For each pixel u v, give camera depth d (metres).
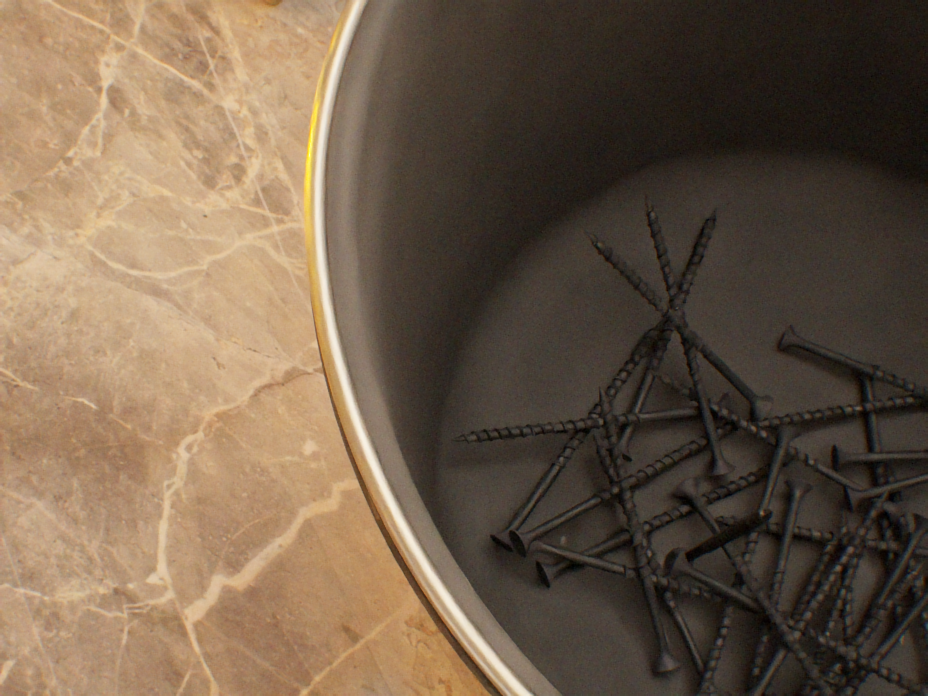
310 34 0.646
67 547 0.594
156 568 0.592
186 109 0.638
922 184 0.603
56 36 0.648
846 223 0.615
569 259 0.610
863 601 0.578
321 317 0.328
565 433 0.595
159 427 0.605
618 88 0.538
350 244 0.341
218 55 0.644
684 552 0.565
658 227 0.567
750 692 0.538
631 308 0.607
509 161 0.522
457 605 0.315
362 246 0.357
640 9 0.497
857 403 0.586
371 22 0.352
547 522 0.562
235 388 0.609
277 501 0.598
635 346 0.603
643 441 0.594
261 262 0.622
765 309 0.606
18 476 0.601
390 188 0.403
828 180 0.615
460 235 0.519
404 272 0.451
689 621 0.577
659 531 0.585
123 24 0.649
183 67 0.643
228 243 0.624
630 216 0.614
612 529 0.586
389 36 0.356
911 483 0.568
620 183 0.606
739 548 0.583
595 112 0.544
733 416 0.581
